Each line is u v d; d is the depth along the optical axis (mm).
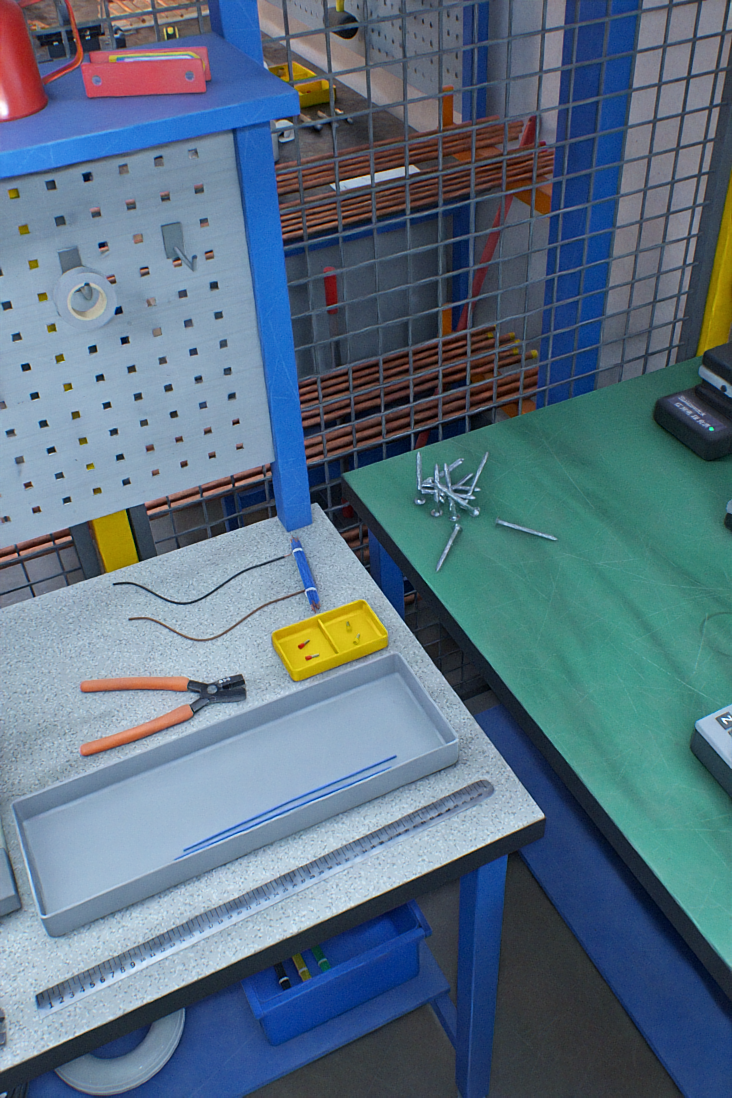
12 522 1254
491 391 2066
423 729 1171
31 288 1094
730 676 1185
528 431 1566
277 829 1061
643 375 1666
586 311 1741
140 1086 1508
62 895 1037
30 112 869
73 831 1093
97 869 1057
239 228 1157
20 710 1229
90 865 1061
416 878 1038
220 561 1410
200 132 867
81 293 1121
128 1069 1484
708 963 963
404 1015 1729
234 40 1025
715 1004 1553
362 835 1076
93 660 1284
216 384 1265
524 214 2264
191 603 1349
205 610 1340
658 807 1059
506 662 1219
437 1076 1653
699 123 1694
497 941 1277
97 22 1081
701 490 1439
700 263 1667
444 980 1602
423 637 2379
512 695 1188
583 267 1569
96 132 832
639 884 1707
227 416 1300
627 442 1532
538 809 1088
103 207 1077
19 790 1141
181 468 1316
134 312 1161
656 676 1191
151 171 1076
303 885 1035
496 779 1119
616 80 1499
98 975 975
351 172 1801
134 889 1015
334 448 1963
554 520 1408
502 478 1483
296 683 1238
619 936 1641
